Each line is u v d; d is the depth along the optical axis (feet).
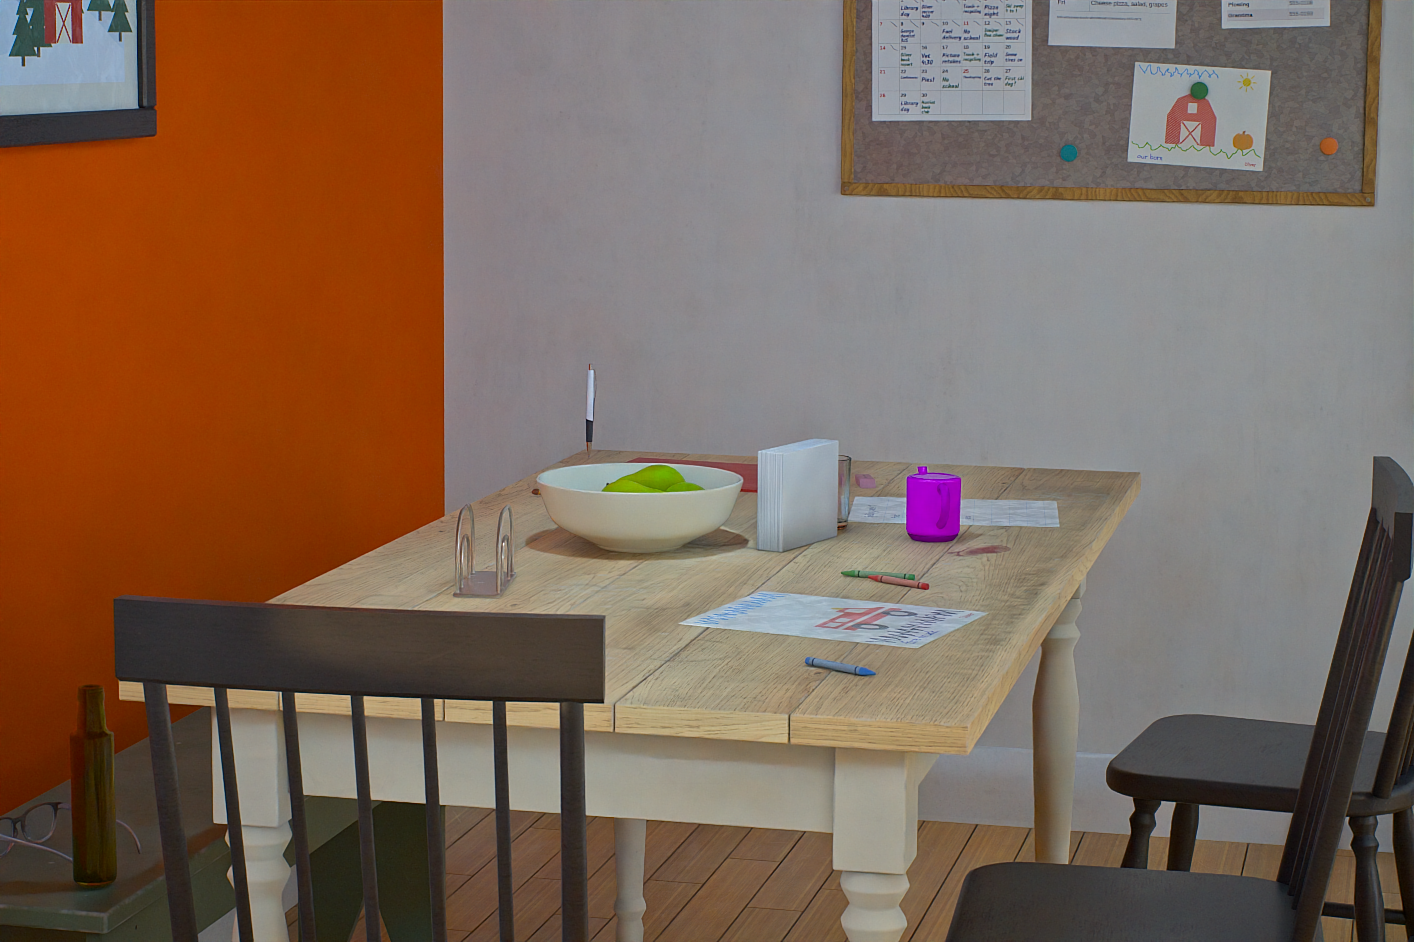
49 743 12.929
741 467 14.420
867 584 11.439
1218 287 16.790
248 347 14.942
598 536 11.972
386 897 14.670
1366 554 10.865
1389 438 16.679
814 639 10.386
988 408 17.197
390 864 14.641
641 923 15.031
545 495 12.079
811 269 17.332
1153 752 13.065
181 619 7.934
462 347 17.907
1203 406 16.902
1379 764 12.356
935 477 12.417
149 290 13.749
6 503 12.439
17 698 12.612
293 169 15.432
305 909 8.143
